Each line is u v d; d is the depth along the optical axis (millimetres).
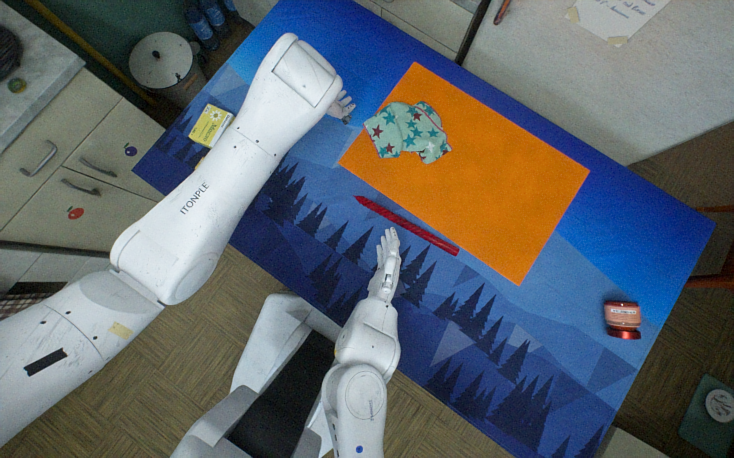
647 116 740
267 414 575
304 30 857
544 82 831
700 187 1611
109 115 968
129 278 387
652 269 745
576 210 770
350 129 808
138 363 1475
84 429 1428
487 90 825
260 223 767
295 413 643
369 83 830
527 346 717
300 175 787
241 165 391
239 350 1484
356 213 770
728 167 1629
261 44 850
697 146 1649
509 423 690
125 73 1512
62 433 1426
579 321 726
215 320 1507
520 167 787
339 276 745
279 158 428
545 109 903
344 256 753
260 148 396
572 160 790
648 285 739
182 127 810
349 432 446
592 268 746
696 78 617
